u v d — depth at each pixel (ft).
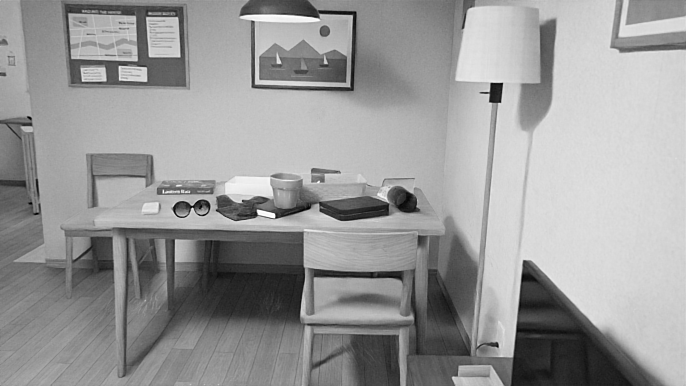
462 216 9.453
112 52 10.811
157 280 11.262
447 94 10.961
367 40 10.746
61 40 10.806
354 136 11.166
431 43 10.746
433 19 10.646
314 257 6.163
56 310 9.782
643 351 3.715
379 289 7.284
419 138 11.161
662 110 3.565
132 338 8.846
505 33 5.196
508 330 6.706
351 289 7.237
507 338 6.738
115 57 10.832
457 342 8.976
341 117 11.084
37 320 9.385
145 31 10.720
